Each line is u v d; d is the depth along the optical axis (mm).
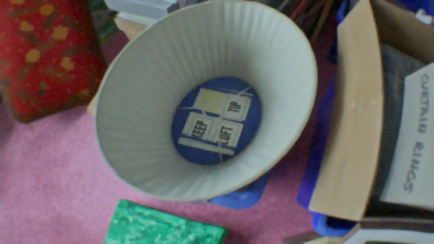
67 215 692
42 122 874
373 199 326
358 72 330
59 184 750
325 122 664
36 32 669
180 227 601
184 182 351
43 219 675
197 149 514
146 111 451
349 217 212
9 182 741
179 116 550
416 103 236
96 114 319
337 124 347
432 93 210
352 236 289
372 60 296
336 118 358
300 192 665
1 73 625
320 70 944
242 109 548
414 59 470
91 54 827
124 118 386
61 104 790
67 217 687
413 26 376
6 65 623
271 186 750
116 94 371
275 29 424
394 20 385
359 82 319
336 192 267
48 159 797
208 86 578
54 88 751
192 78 555
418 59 467
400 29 403
